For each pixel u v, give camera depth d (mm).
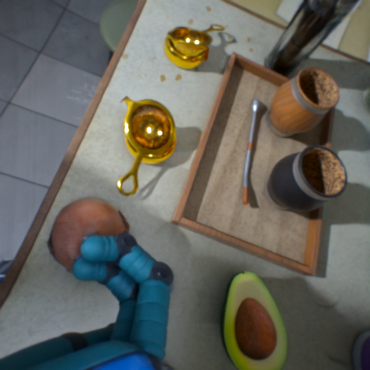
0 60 1280
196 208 334
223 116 391
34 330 257
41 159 1183
